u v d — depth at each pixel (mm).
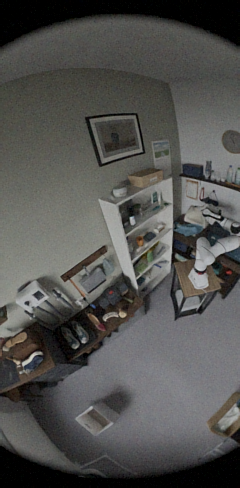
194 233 1602
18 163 577
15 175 599
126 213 1282
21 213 727
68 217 962
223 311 1427
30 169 643
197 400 711
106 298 1519
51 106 491
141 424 626
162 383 1011
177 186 1655
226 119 698
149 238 1473
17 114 398
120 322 1316
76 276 1253
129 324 1611
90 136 753
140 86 681
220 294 1615
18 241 783
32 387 1017
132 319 1654
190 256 1812
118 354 1393
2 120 361
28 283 942
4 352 848
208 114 799
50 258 1003
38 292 937
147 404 838
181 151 1379
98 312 1440
